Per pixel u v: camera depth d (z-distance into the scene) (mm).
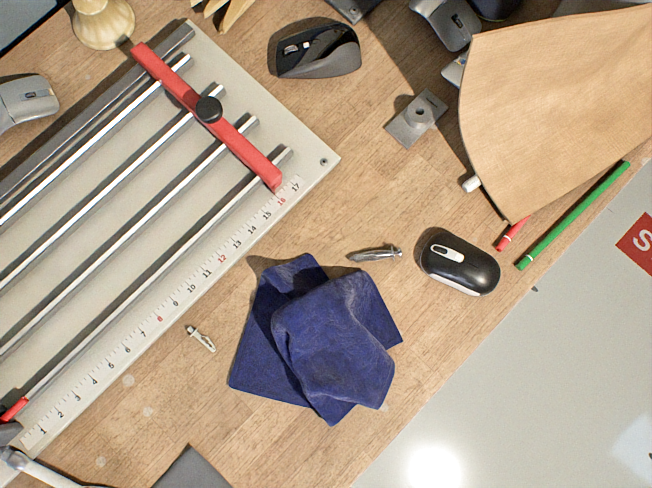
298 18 789
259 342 695
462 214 734
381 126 758
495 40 594
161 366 694
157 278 691
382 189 740
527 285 715
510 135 727
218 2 758
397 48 781
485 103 691
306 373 655
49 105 747
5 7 751
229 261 708
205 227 704
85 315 694
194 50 766
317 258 721
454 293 713
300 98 765
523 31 588
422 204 736
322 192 739
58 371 669
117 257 708
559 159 735
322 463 672
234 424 680
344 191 739
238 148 701
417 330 704
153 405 684
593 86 746
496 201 722
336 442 677
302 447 675
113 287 701
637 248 1668
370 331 697
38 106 741
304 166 733
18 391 675
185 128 737
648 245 1670
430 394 688
